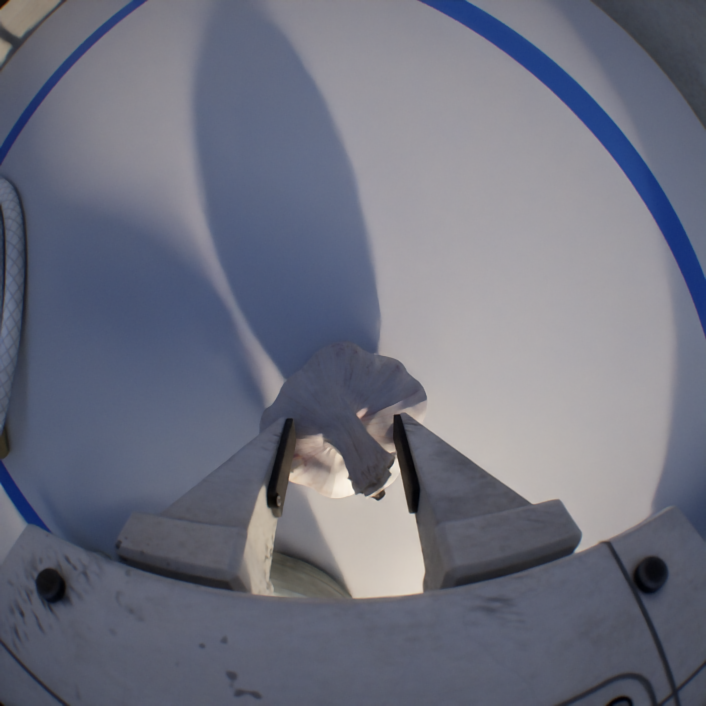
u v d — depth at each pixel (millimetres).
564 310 142
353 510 148
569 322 143
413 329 139
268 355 138
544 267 139
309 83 123
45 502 140
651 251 141
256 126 125
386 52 121
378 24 118
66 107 107
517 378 144
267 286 134
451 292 138
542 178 134
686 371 153
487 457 148
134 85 113
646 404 153
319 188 130
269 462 72
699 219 141
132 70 110
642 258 141
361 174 131
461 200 134
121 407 136
